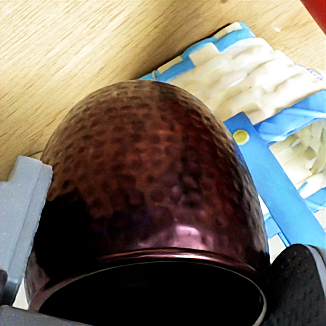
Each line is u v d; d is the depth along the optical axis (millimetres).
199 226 152
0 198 131
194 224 151
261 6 369
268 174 282
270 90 320
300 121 298
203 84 341
